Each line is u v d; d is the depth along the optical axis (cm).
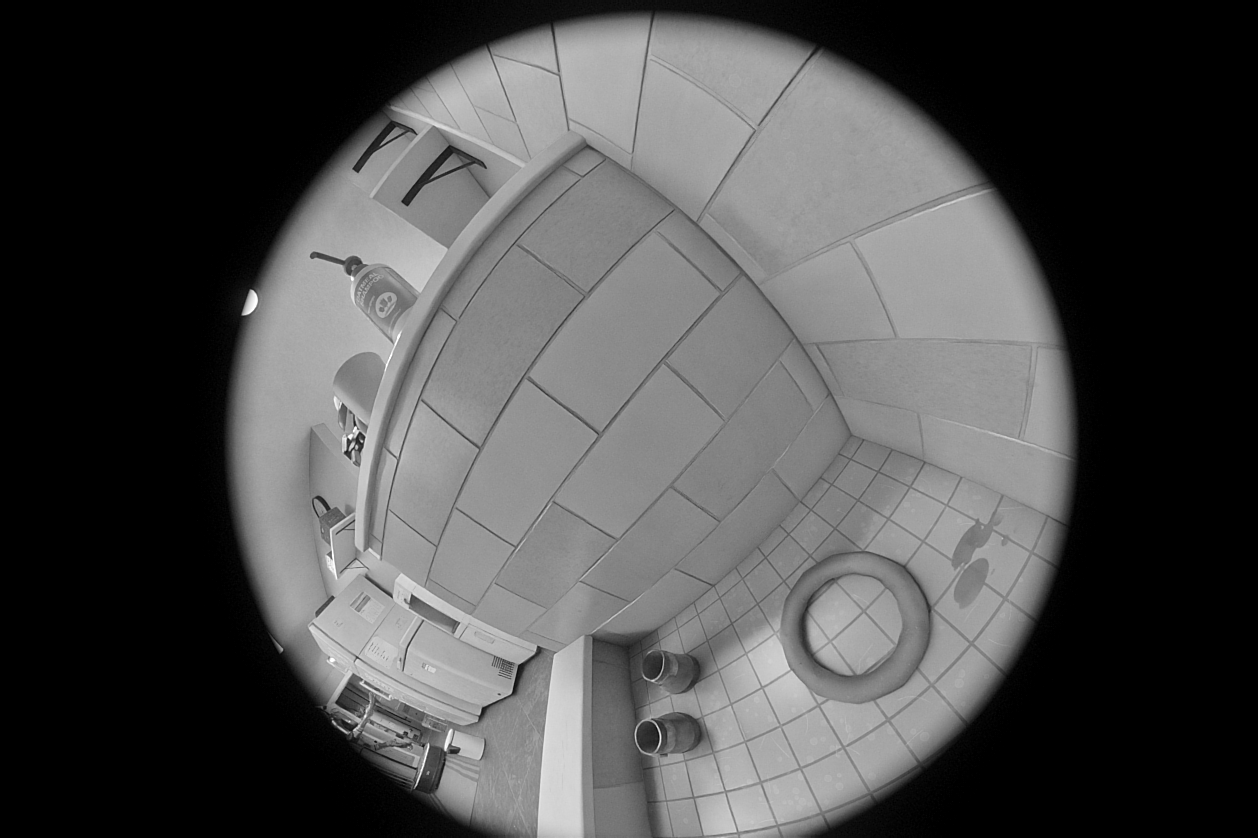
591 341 20.7
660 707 22.9
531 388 21.1
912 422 16.4
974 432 9.6
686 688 22.1
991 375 6.2
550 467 23.7
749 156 8.6
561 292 18.8
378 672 64.8
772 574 27.5
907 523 16.6
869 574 16.4
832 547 23.0
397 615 112.0
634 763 16.0
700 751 14.6
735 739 13.9
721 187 12.6
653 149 11.7
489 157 21.5
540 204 15.4
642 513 27.3
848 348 18.0
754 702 16.4
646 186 16.4
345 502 92.5
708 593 33.6
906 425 17.5
